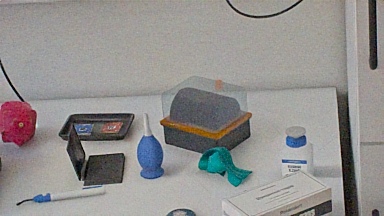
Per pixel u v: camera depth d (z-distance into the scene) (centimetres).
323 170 222.4
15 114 241.0
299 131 216.2
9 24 259.9
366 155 202.9
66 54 261.9
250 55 257.7
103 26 258.0
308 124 241.9
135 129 247.5
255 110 250.8
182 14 254.9
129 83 263.6
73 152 226.9
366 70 195.7
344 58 255.9
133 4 255.0
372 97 197.8
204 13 254.3
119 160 232.1
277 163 226.8
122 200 218.7
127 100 262.3
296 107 250.3
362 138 201.5
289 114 247.3
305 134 237.6
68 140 225.2
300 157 215.1
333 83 258.8
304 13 252.1
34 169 234.3
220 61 259.1
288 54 256.7
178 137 235.6
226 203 197.9
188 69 260.7
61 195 220.4
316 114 246.1
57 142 245.1
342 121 262.8
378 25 191.9
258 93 259.1
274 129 241.2
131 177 227.1
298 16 252.5
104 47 260.2
